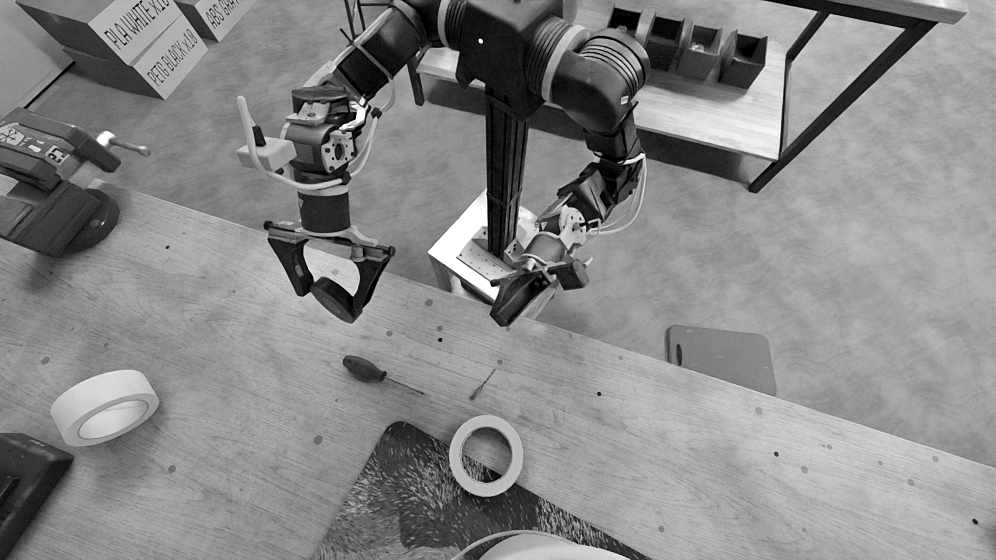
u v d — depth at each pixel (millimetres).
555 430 624
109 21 1795
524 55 534
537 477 598
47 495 579
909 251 1756
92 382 556
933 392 1517
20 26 1971
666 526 573
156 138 2008
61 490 591
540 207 1846
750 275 1710
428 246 1765
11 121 1908
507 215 967
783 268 1723
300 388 650
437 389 649
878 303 1660
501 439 619
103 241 757
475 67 598
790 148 1618
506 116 693
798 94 2128
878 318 1634
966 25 2348
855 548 563
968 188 1889
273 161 357
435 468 599
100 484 594
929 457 609
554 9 538
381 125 2042
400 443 613
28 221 663
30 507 562
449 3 563
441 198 1866
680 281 1699
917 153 1971
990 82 2164
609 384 652
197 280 725
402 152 1973
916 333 1609
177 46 2094
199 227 770
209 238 760
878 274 1712
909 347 1586
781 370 1550
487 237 1175
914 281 1699
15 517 547
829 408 1494
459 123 2048
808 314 1640
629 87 517
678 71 1874
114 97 2119
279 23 2354
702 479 597
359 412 635
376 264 472
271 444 616
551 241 575
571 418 631
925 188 1889
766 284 1693
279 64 2218
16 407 638
